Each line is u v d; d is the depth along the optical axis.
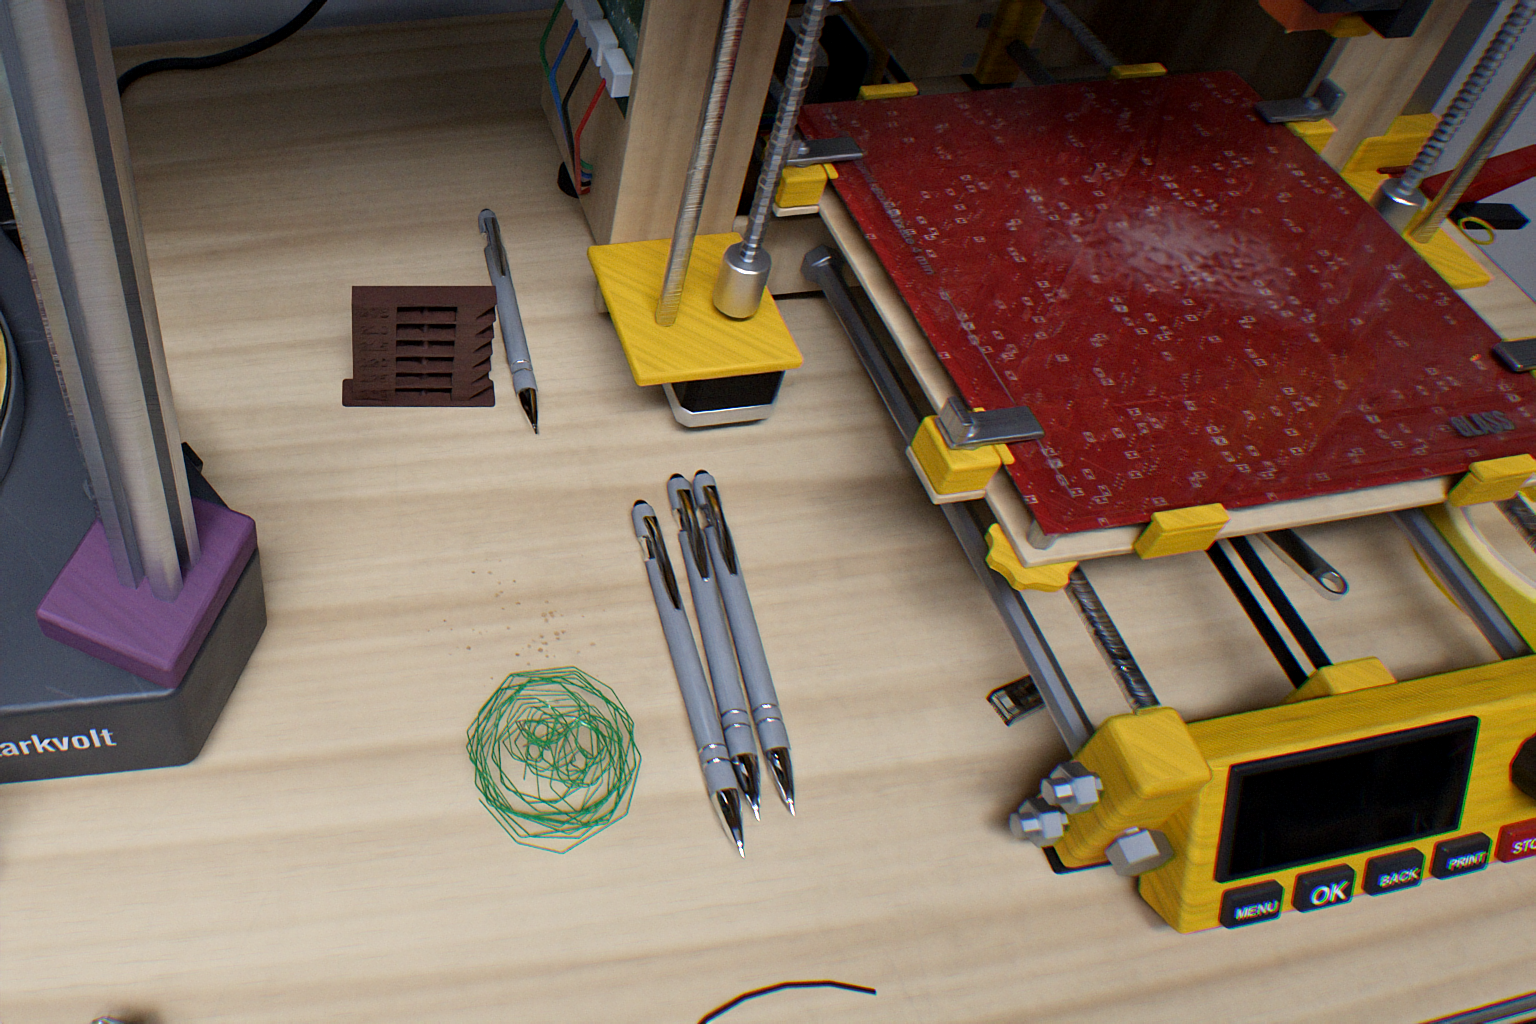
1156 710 0.347
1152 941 0.362
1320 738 0.337
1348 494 0.377
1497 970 0.344
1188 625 0.439
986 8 0.640
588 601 0.461
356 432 0.524
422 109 0.684
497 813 0.405
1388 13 0.348
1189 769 0.333
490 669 0.443
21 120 0.259
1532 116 0.934
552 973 0.368
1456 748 0.335
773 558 0.470
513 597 0.464
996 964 0.361
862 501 0.487
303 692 0.440
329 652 0.451
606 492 0.496
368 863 0.395
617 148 0.535
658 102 0.471
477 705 0.433
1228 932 0.361
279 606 0.465
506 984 0.367
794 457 0.504
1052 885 0.377
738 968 0.366
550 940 0.375
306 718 0.432
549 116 0.647
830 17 0.630
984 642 0.440
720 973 0.365
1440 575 0.411
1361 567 0.451
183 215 0.628
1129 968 0.357
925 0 0.640
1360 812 0.337
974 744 0.412
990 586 0.417
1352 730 0.338
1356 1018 0.340
